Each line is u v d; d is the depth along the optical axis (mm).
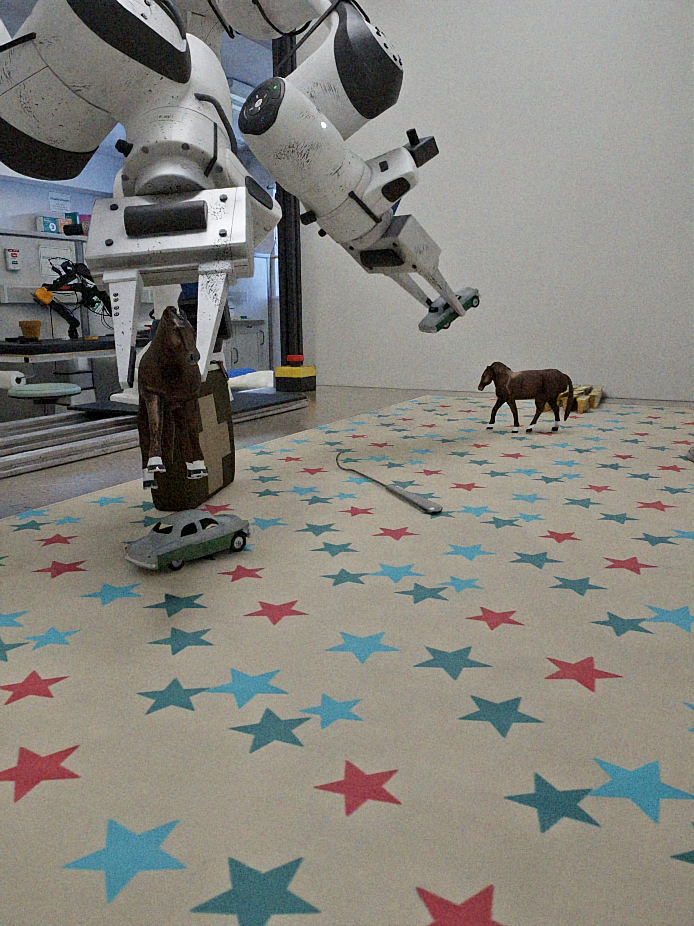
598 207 1487
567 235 1523
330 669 399
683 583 517
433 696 371
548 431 1139
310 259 1790
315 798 295
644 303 1483
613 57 1427
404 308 1708
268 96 807
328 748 328
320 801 293
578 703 363
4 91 610
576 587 512
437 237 1643
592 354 1544
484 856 263
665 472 856
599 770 311
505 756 321
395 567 553
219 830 277
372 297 1738
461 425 1203
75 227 593
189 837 274
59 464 928
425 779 306
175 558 543
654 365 1496
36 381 5493
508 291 1596
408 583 521
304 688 379
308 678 390
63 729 345
